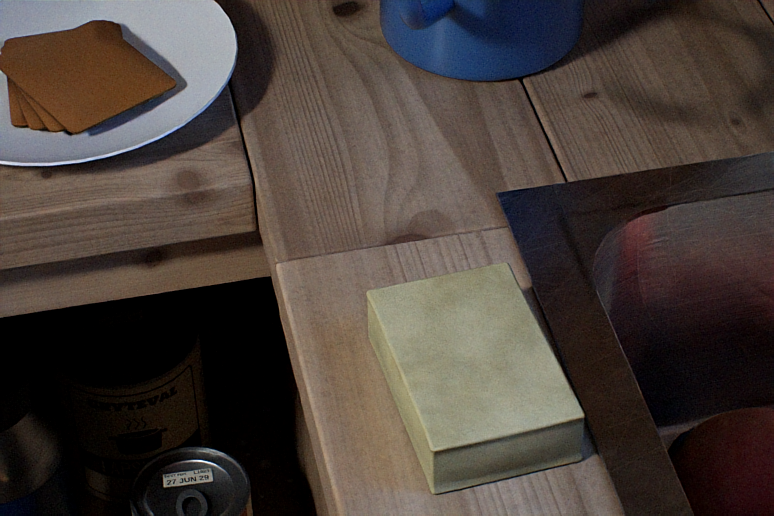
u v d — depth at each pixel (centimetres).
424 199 86.2
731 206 86.3
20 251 87.3
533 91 92.3
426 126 90.3
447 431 71.6
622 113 90.8
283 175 87.7
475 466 72.2
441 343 75.3
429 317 76.4
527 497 72.5
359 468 73.8
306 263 83.1
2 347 105.7
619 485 72.6
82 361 122.8
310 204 86.1
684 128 89.8
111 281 91.3
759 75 92.9
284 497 128.7
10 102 91.3
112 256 90.3
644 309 89.3
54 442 107.2
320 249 83.7
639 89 92.2
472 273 78.4
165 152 89.3
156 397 122.1
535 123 90.3
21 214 86.1
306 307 80.9
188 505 114.2
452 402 72.8
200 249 91.2
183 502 114.4
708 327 91.2
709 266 88.5
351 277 82.3
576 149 88.7
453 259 83.0
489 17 90.1
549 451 72.9
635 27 96.3
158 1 97.0
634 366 91.7
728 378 93.8
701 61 93.9
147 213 87.5
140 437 123.8
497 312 76.6
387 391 77.0
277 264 83.2
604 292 86.7
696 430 85.9
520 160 88.2
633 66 93.7
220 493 114.9
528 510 72.0
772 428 83.7
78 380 121.1
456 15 90.2
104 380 121.4
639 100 91.5
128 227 87.8
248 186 87.7
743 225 87.3
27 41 94.8
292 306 81.0
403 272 82.5
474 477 72.7
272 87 93.0
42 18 97.1
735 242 87.9
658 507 71.7
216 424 134.1
